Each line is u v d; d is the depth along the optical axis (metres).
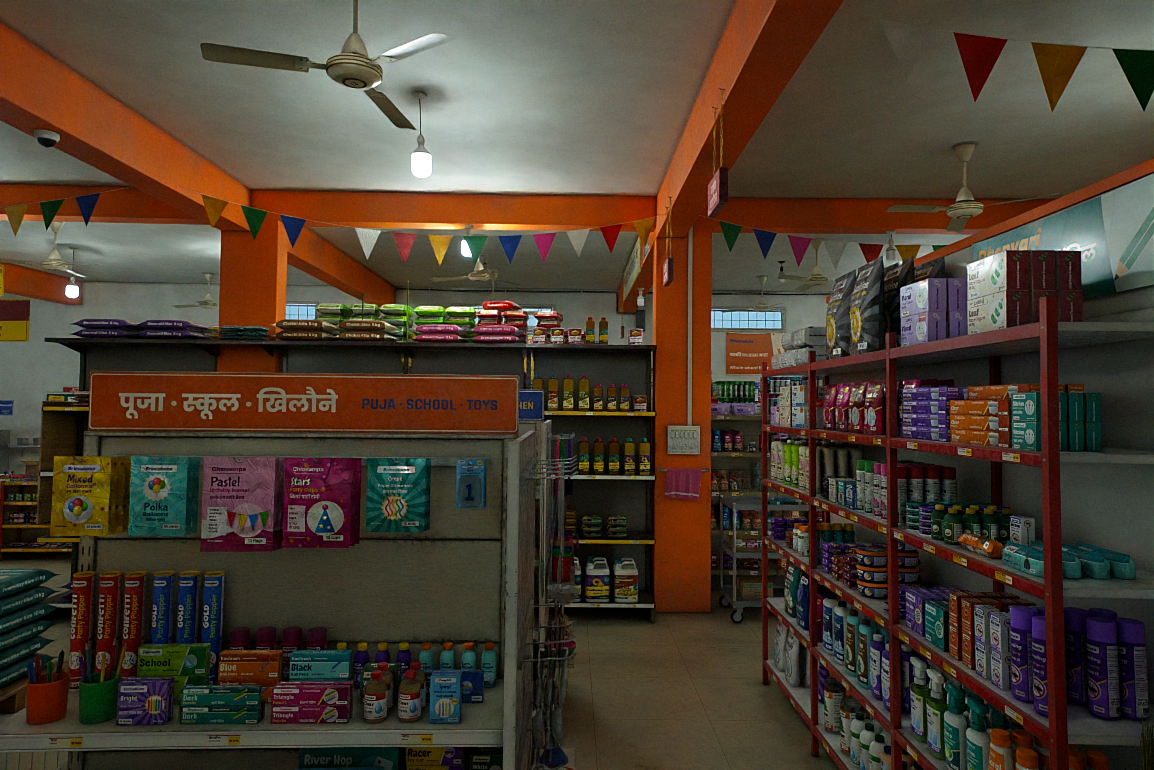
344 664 1.930
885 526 2.746
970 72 2.602
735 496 6.181
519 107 4.298
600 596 5.639
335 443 2.130
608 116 4.416
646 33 3.440
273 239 6.016
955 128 4.584
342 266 8.401
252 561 2.114
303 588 2.113
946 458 3.107
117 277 10.428
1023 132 4.653
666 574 5.949
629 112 4.354
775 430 4.217
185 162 5.029
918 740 2.587
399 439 2.132
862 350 3.085
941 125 4.536
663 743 3.650
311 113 4.437
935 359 2.951
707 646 5.117
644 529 6.054
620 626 5.551
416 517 1.938
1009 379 2.674
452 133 4.721
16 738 1.761
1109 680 1.904
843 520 4.257
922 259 3.333
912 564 3.039
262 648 2.029
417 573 2.118
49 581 6.886
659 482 5.977
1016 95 4.112
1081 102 4.210
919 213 6.086
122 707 1.805
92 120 4.081
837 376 4.371
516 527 1.744
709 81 3.750
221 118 4.544
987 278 2.163
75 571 5.977
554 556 3.754
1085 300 2.302
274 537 1.954
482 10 3.259
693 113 4.238
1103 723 1.883
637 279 8.060
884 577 3.040
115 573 2.060
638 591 5.989
